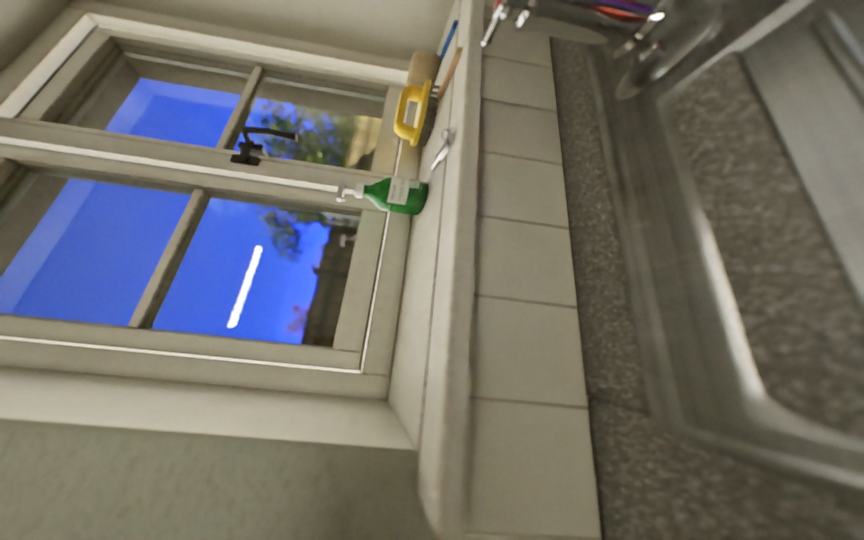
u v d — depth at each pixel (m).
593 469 0.192
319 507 0.171
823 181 0.121
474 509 0.176
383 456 0.185
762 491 0.119
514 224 0.256
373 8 0.461
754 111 0.147
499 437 0.192
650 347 0.171
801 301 0.119
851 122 0.117
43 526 0.154
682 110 0.183
